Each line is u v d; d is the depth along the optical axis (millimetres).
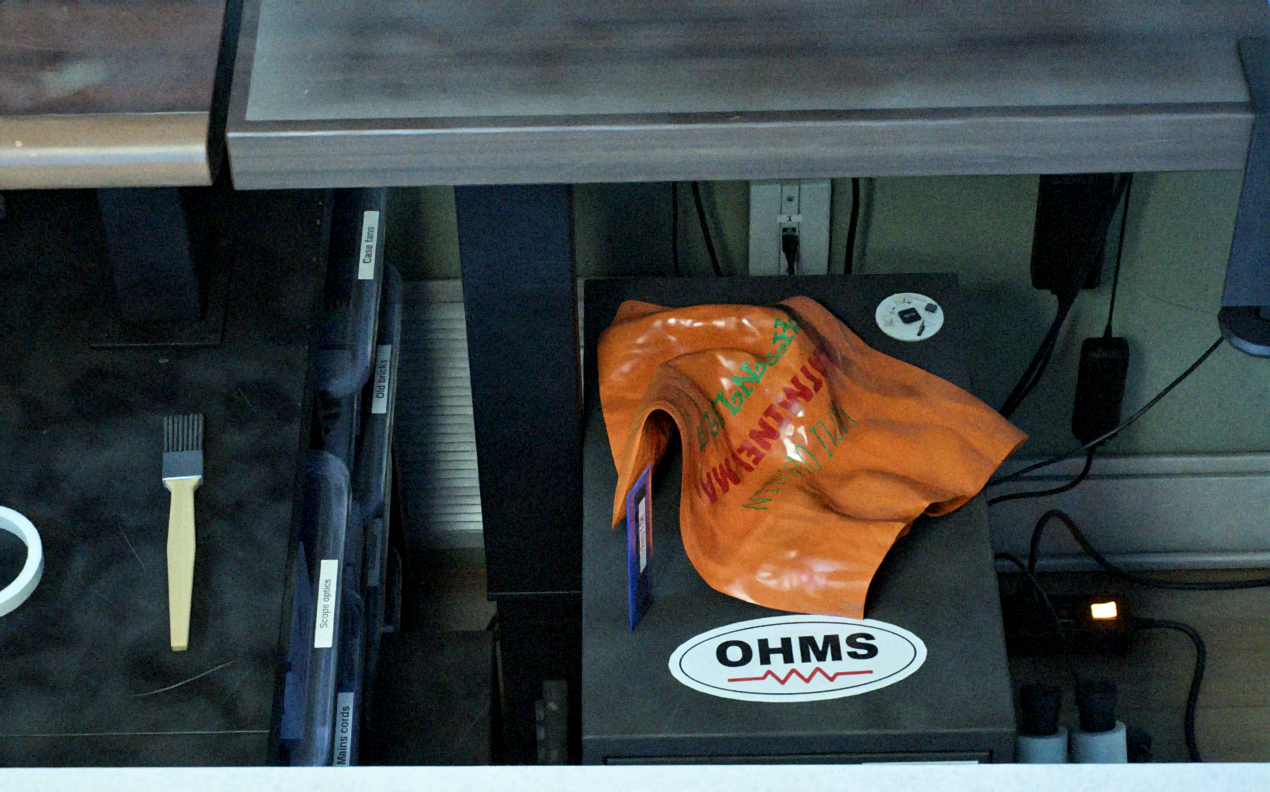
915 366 2018
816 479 1935
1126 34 1429
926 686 1814
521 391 1926
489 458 1974
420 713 2209
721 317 1997
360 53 1429
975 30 1433
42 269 1959
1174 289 2512
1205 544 2739
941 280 2080
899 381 2003
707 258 2479
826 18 1442
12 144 1393
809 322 1997
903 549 1896
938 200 2432
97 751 1664
